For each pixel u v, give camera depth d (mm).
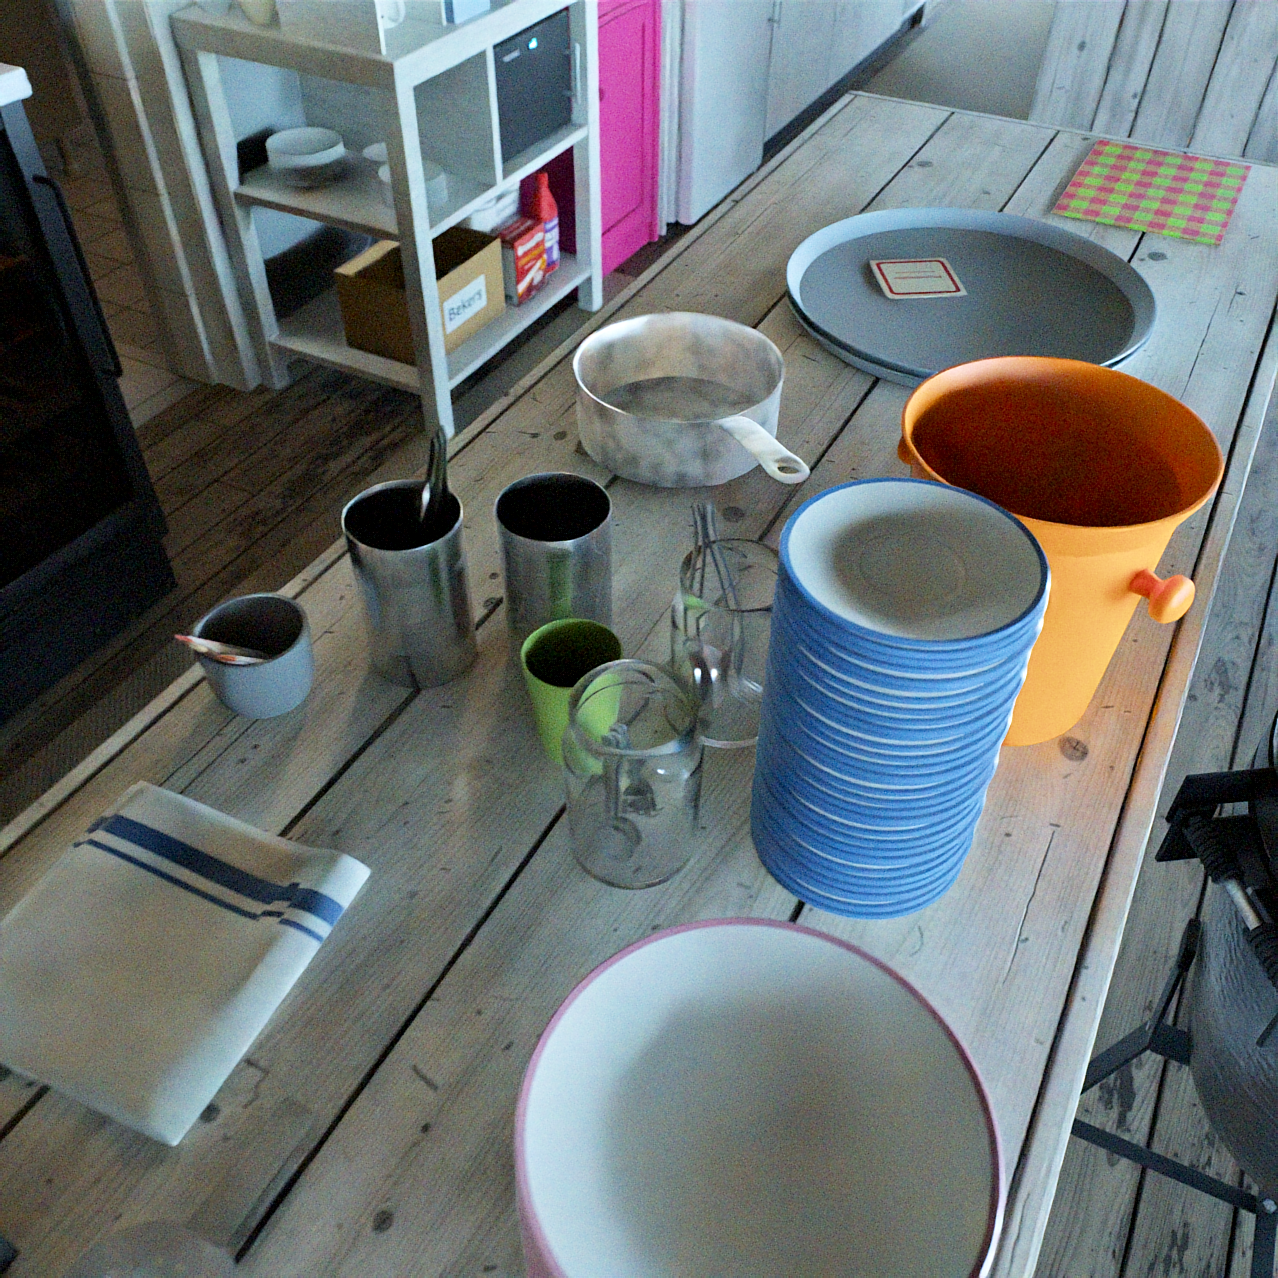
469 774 868
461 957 758
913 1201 507
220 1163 664
